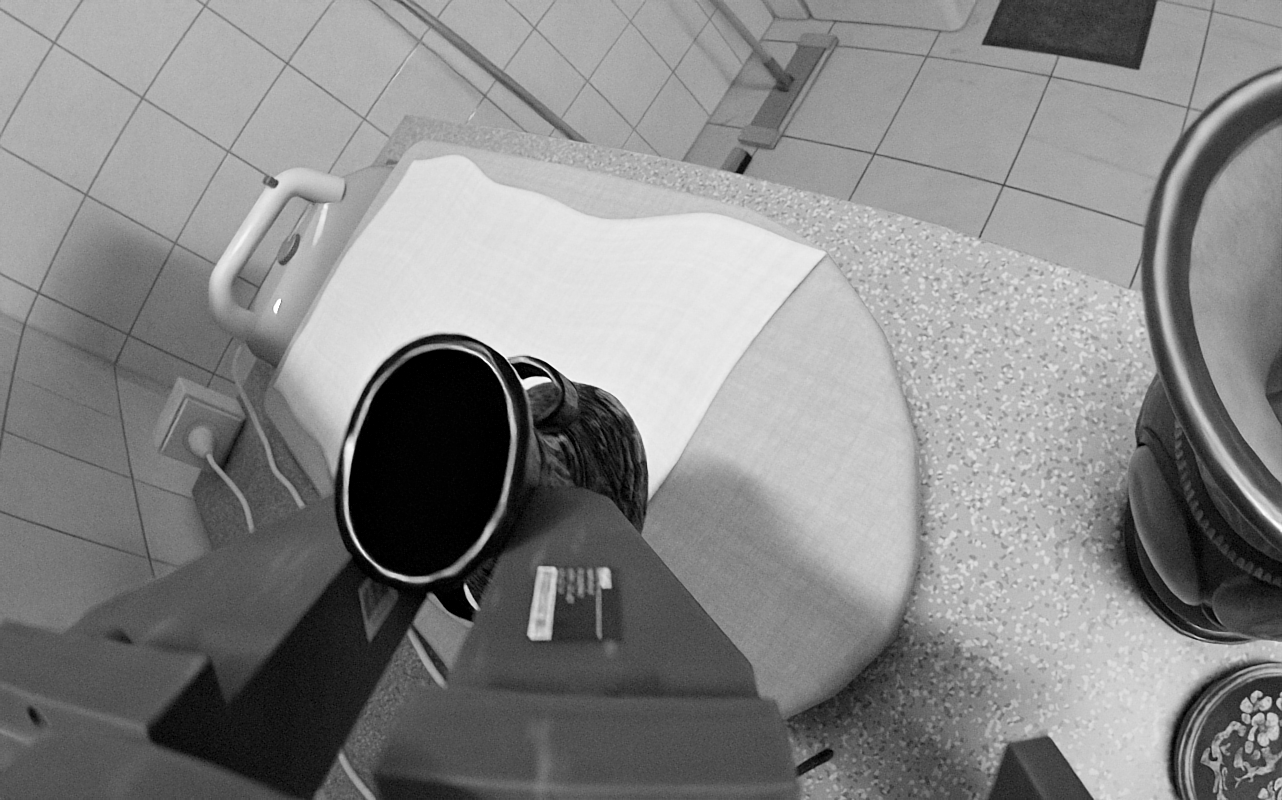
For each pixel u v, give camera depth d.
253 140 1.177
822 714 0.334
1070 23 1.331
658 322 0.391
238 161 1.174
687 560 0.326
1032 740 0.057
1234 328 0.113
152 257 1.129
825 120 1.668
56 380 0.912
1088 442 0.305
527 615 0.088
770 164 1.719
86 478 0.744
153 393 1.158
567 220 0.471
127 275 1.107
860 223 0.429
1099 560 0.282
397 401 0.115
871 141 1.563
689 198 0.414
